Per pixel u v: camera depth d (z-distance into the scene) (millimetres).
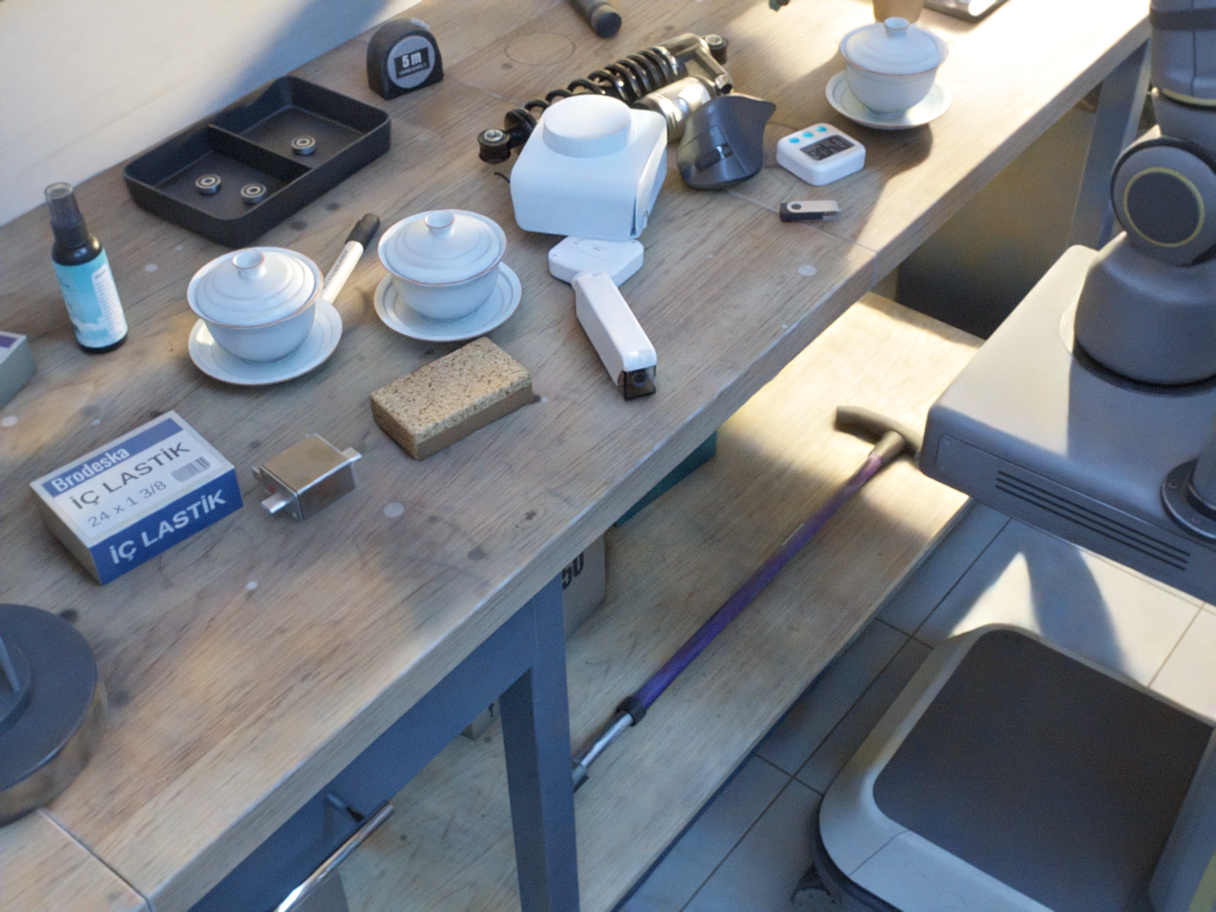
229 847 919
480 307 1267
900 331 2342
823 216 1369
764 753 2012
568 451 1148
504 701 1311
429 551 1074
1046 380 1257
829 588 1957
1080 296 1280
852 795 1688
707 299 1284
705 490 2091
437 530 1089
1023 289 2347
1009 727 1733
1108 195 2002
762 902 1852
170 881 886
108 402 1195
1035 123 1512
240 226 1326
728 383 1205
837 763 1999
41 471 1138
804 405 2218
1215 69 1096
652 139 1332
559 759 1366
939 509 2060
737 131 1393
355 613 1032
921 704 1760
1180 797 1663
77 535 1033
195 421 1177
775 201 1390
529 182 1294
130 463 1085
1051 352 1284
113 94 1417
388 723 1006
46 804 923
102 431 1170
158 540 1066
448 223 1219
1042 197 2227
